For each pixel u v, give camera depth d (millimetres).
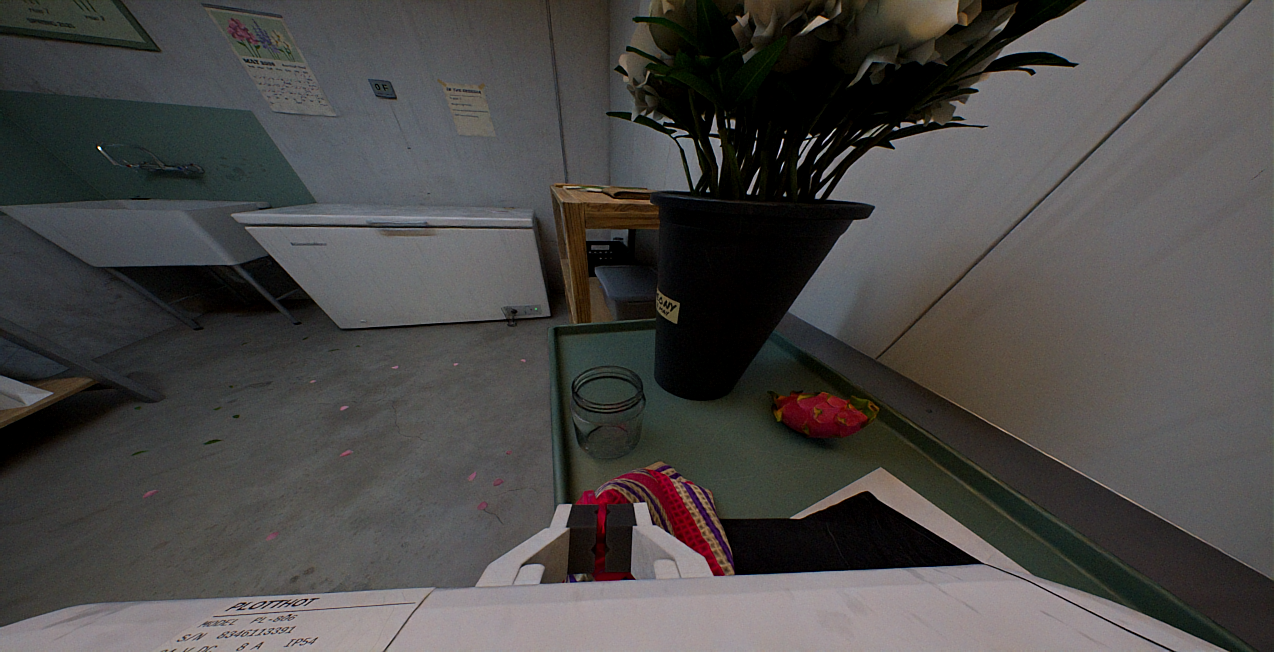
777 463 333
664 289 315
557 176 2014
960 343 359
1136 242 241
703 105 235
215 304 2018
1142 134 231
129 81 1341
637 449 341
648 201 594
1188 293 224
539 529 855
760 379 476
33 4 1155
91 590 691
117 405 1202
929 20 119
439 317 1885
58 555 748
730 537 251
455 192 1947
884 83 173
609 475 309
